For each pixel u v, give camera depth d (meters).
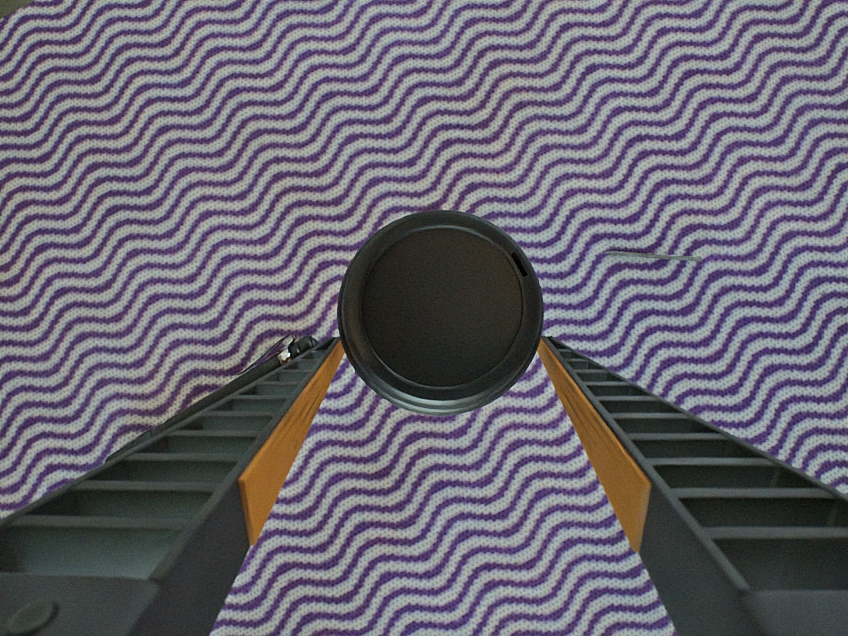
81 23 0.255
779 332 0.231
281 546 0.230
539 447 0.230
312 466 0.233
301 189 0.244
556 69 0.245
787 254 0.234
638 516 0.074
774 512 0.068
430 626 0.225
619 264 0.236
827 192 0.236
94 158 0.249
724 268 0.235
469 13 0.249
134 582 0.053
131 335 0.241
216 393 0.224
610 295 0.235
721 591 0.054
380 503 0.231
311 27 0.251
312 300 0.239
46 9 0.257
